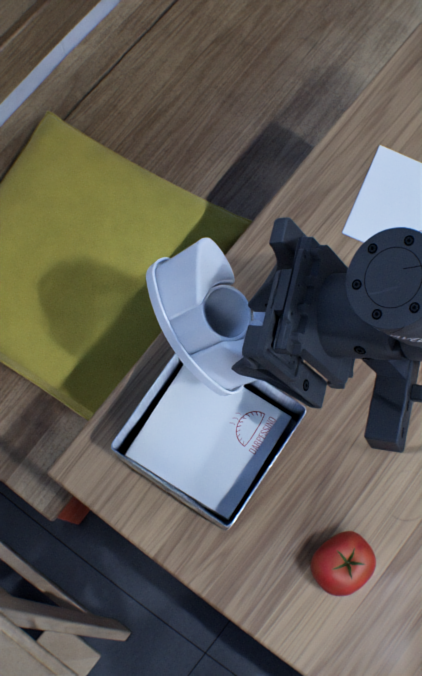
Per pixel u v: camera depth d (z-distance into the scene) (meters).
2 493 1.574
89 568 1.540
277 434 0.837
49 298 1.115
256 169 1.257
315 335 0.546
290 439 0.863
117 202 1.154
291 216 0.926
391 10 1.337
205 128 1.275
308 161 0.943
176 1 1.345
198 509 0.780
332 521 0.842
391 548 0.835
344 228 0.920
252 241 0.918
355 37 1.322
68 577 1.535
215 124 1.276
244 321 0.672
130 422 0.803
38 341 1.108
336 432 0.865
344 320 0.535
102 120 1.277
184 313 0.673
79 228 1.138
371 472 0.855
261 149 1.266
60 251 1.127
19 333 1.110
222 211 1.182
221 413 0.842
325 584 0.781
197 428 0.838
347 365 0.585
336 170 0.941
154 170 1.255
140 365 0.881
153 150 1.264
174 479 0.825
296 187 0.935
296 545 0.836
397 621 0.816
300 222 0.924
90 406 1.106
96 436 0.862
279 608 0.819
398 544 0.836
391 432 0.601
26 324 1.111
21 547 1.548
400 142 0.951
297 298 0.537
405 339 0.466
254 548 0.834
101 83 1.294
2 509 1.566
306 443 0.862
